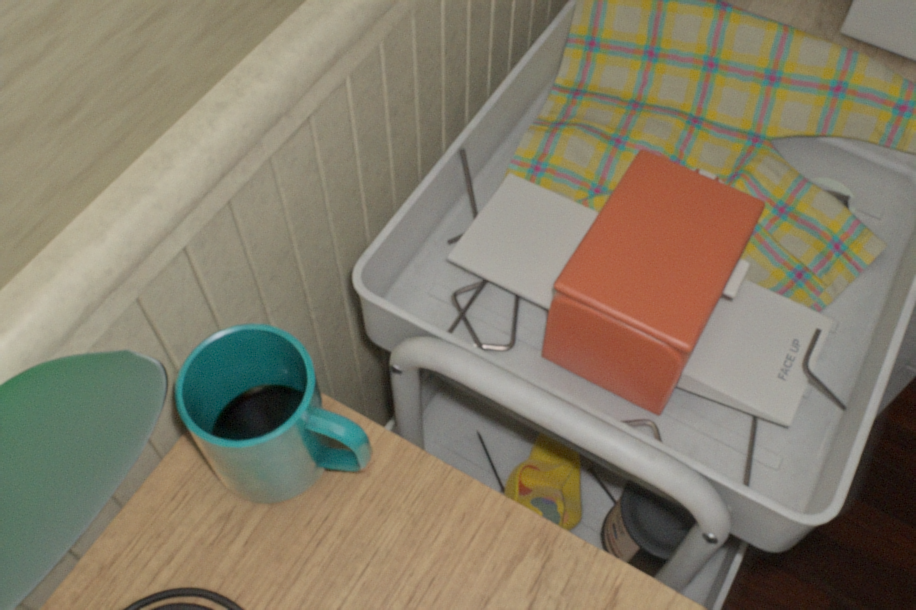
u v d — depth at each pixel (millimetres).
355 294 805
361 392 949
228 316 615
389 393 1035
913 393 1449
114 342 509
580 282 570
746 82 766
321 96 565
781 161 747
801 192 728
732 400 600
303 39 508
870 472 1372
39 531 434
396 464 580
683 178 620
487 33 803
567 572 541
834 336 670
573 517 861
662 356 565
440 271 701
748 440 622
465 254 661
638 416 633
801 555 1299
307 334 749
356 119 653
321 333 775
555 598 532
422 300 686
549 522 559
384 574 540
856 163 768
